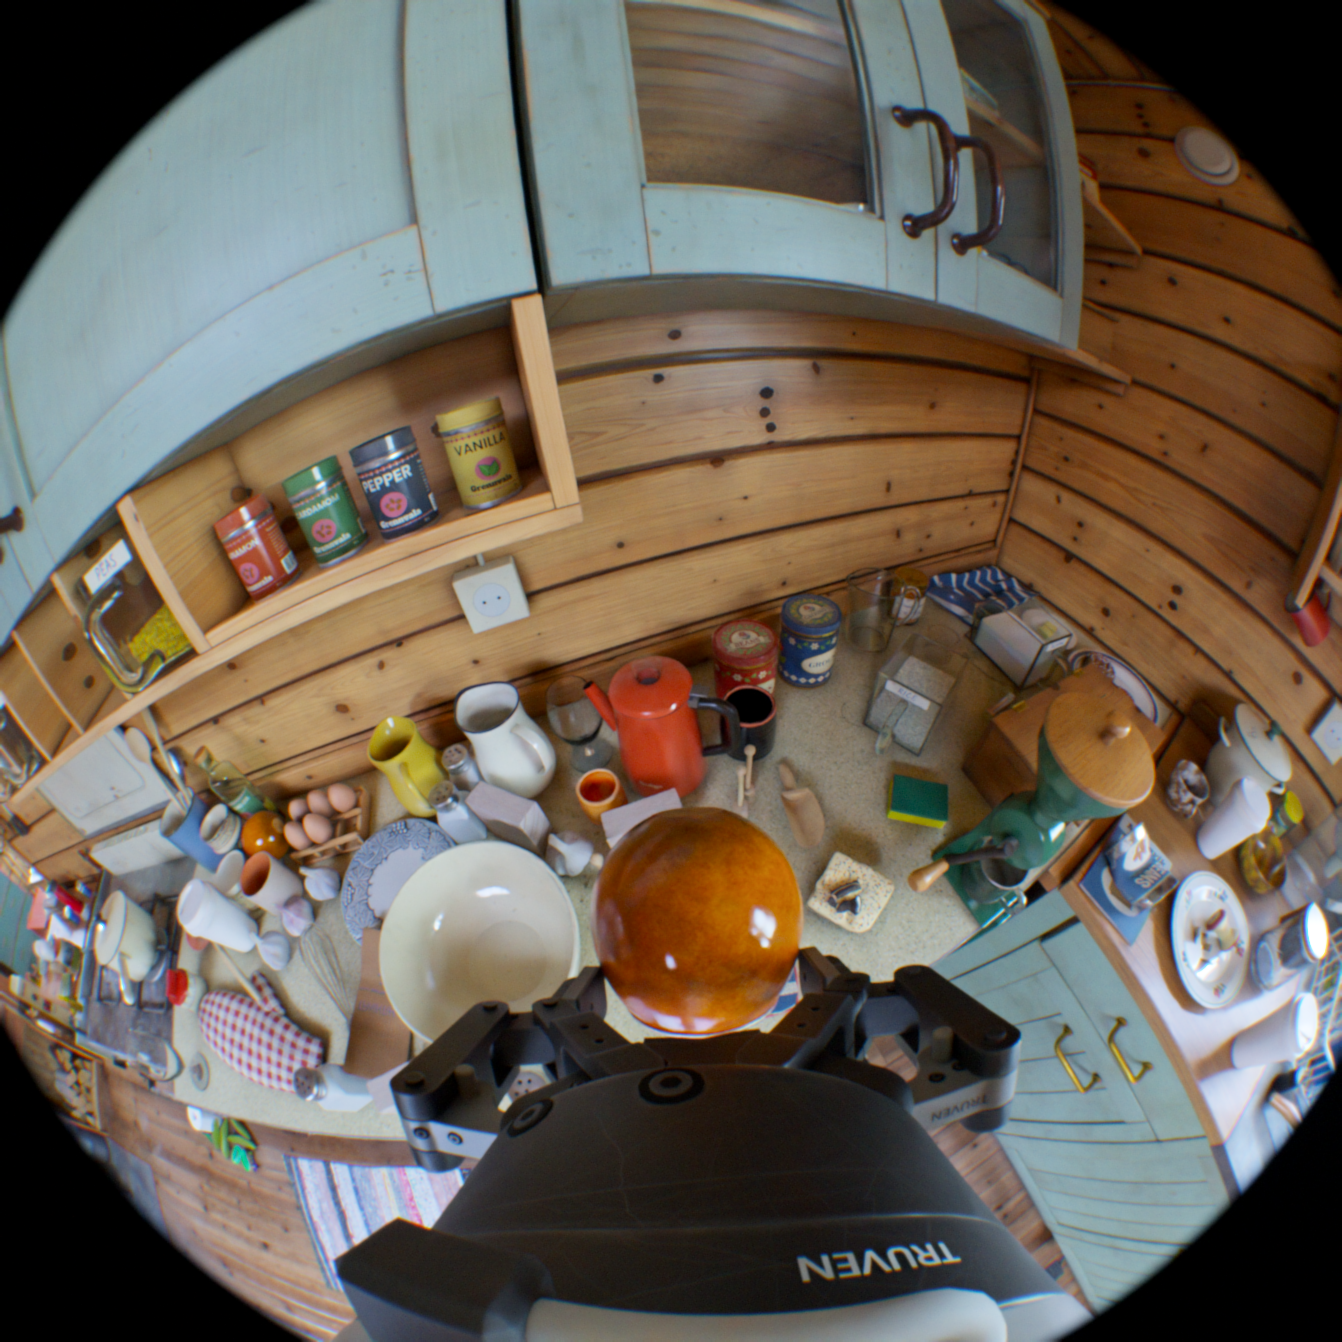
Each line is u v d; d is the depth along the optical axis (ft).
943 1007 0.248
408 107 0.203
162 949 1.026
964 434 2.272
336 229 0.328
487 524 0.787
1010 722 1.510
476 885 1.494
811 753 1.986
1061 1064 1.180
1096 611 2.272
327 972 1.242
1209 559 1.295
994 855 1.120
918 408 1.994
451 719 2.109
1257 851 0.819
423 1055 0.223
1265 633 0.984
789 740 2.058
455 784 1.773
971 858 1.220
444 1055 0.230
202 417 0.385
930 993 0.278
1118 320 1.118
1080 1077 1.021
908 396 1.927
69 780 0.946
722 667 1.997
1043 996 1.399
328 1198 1.225
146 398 0.284
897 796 1.671
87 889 1.178
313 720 1.828
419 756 1.687
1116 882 1.100
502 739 1.637
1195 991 0.603
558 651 2.194
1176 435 1.237
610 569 2.079
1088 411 1.775
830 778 1.872
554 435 0.730
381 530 0.823
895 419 2.000
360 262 0.381
